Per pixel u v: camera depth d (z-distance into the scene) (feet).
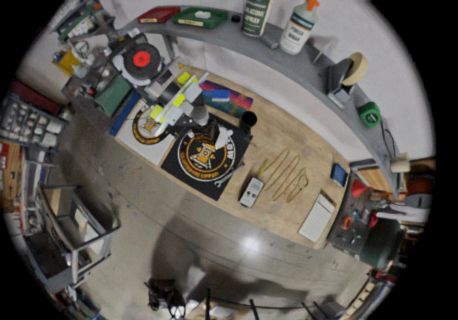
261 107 2.386
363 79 0.766
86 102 2.320
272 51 0.847
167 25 0.903
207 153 2.235
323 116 1.861
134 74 0.499
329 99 0.794
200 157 2.223
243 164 2.221
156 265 4.445
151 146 2.236
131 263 4.376
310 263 4.479
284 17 0.801
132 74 0.494
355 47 0.541
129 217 4.760
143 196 4.925
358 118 0.788
